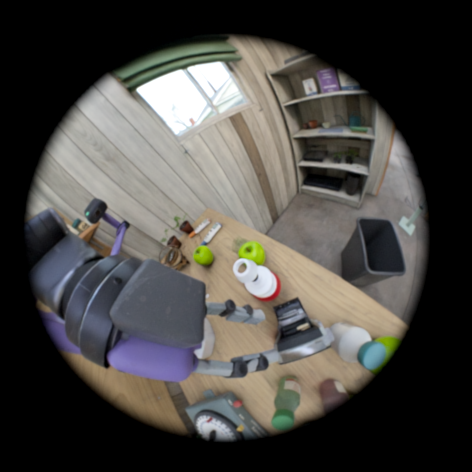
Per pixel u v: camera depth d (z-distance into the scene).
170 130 0.427
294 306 0.182
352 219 0.798
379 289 0.380
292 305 0.185
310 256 0.924
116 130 0.255
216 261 0.400
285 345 0.097
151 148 0.407
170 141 0.440
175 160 0.507
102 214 0.240
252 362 0.053
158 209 0.577
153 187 0.509
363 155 0.522
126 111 0.227
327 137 0.726
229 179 0.753
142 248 0.608
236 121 0.553
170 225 0.662
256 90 0.454
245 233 0.400
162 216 0.608
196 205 0.706
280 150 0.889
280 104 0.608
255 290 0.176
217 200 0.779
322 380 0.070
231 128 0.567
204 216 0.659
